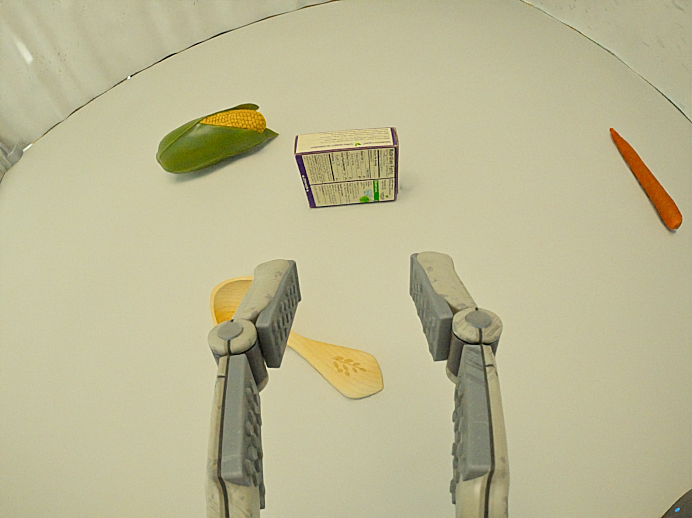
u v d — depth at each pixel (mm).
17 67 411
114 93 579
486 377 55
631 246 259
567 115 364
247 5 598
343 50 491
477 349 62
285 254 300
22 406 240
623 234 267
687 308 213
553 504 165
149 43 572
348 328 260
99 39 497
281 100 428
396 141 257
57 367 264
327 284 281
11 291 330
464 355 62
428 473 197
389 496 192
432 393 226
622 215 278
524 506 170
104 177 410
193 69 544
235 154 364
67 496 190
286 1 622
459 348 69
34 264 347
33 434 222
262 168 361
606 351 216
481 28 517
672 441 157
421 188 320
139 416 235
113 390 248
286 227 315
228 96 458
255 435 54
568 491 167
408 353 244
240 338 70
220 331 71
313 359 237
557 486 172
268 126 400
